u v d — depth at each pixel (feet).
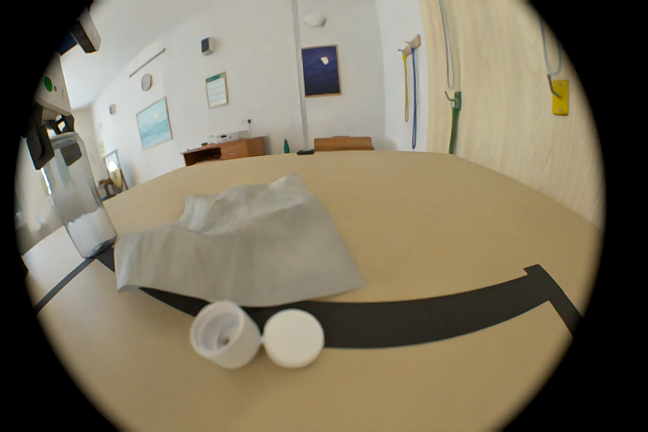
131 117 6.948
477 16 0.781
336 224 0.543
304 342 0.204
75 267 0.295
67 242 0.440
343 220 0.562
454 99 1.787
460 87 1.645
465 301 0.226
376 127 6.048
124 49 3.985
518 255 0.267
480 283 0.249
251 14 4.454
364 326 0.238
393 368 0.166
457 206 0.563
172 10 3.404
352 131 6.263
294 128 6.516
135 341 0.173
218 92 6.099
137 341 0.175
